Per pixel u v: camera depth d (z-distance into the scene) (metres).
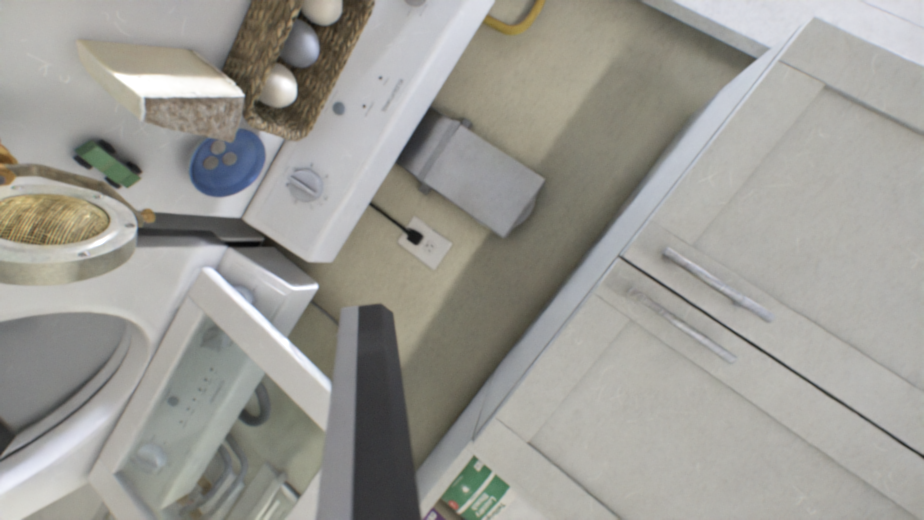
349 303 0.911
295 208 0.690
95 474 0.767
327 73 0.569
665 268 0.444
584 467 0.483
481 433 0.512
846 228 0.402
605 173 0.744
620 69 0.731
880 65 0.384
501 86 0.796
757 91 0.414
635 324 0.462
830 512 0.413
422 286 0.858
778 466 0.425
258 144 0.595
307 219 0.694
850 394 0.399
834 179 0.404
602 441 0.476
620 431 0.470
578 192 0.759
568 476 0.484
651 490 0.462
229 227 0.784
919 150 0.384
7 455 0.668
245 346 0.645
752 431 0.431
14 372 0.777
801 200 0.412
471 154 0.743
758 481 0.431
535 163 0.781
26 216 0.232
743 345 0.424
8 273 0.220
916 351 0.389
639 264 0.451
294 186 0.662
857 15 0.535
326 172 0.676
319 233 0.700
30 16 0.326
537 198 0.782
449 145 0.755
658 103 0.715
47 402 0.761
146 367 0.736
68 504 1.012
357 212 0.740
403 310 0.873
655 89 0.716
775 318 0.415
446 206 0.837
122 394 0.739
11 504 0.656
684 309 0.440
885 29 0.527
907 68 0.378
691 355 0.439
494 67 0.799
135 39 0.398
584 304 0.470
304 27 0.497
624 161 0.734
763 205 0.422
